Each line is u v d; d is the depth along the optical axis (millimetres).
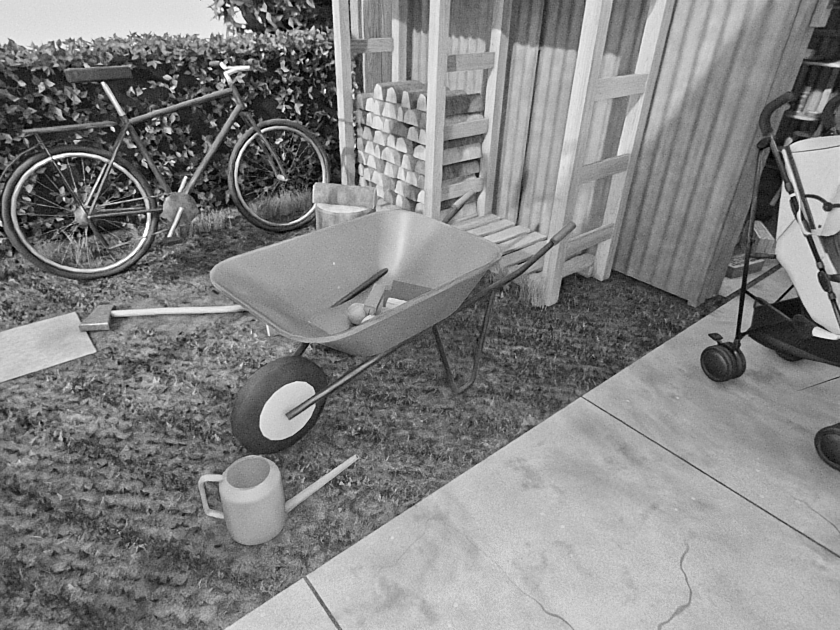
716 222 2495
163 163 3388
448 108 3021
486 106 3169
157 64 3152
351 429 1907
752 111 2248
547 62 2913
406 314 1615
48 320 2459
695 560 1509
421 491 1671
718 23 2243
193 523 1575
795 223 1874
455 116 3098
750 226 2003
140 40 3249
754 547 1550
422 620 1348
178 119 3333
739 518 1633
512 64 3096
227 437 1872
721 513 1647
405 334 1730
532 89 3028
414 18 3567
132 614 1349
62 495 1650
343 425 1935
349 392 2091
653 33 2326
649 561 1502
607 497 1686
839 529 1610
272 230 3325
